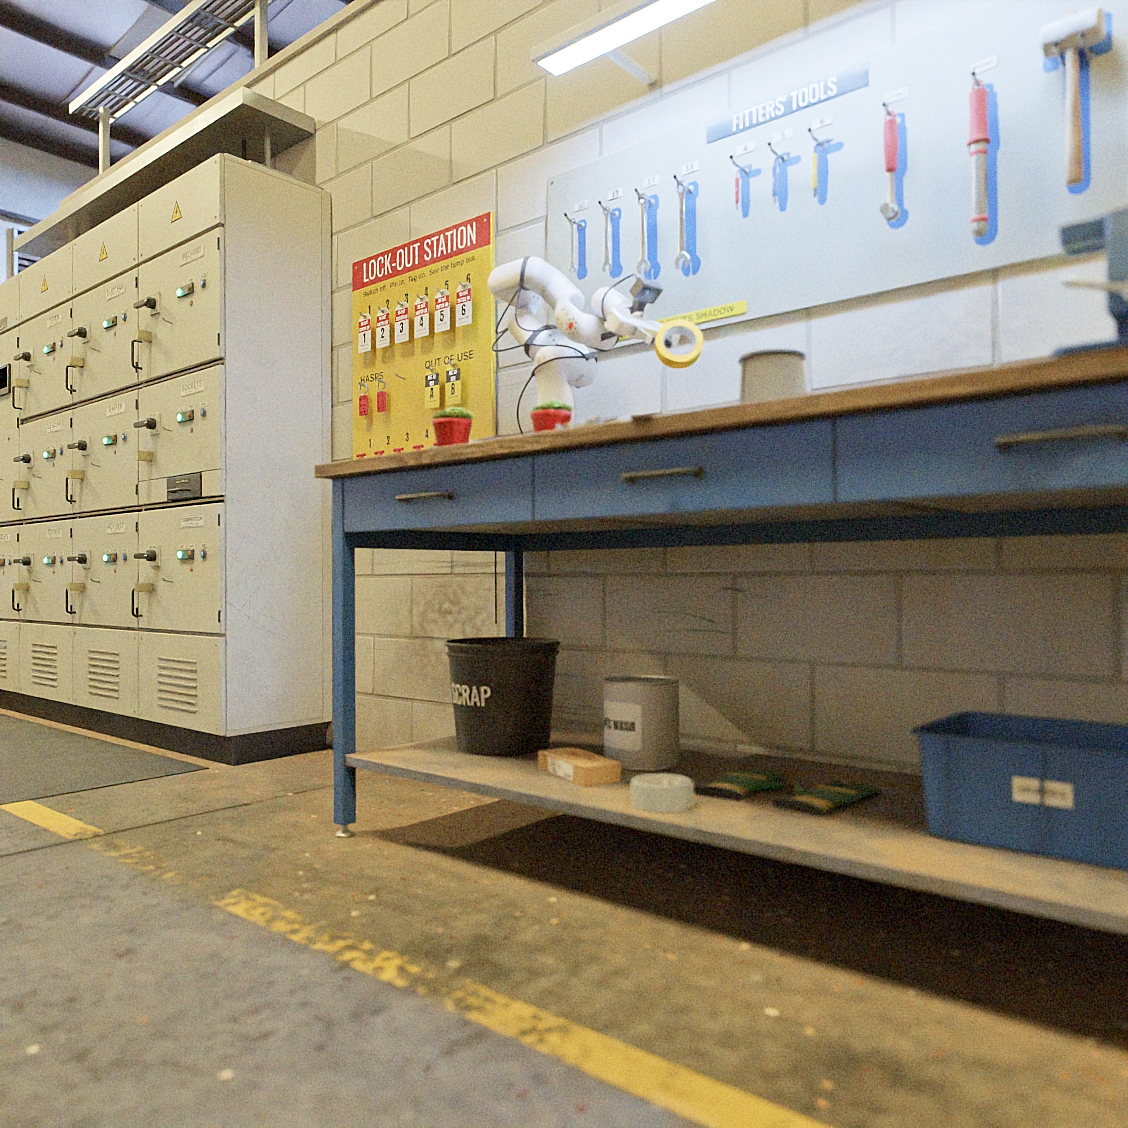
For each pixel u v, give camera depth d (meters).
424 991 1.362
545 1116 1.045
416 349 2.991
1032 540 1.806
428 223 2.989
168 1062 1.167
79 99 4.805
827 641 2.084
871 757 2.017
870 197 2.012
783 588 2.156
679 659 2.345
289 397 3.191
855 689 2.040
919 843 1.424
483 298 2.788
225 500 3.007
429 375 2.916
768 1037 1.220
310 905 1.723
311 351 3.263
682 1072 1.135
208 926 1.622
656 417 1.543
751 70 2.218
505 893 1.781
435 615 2.958
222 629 2.991
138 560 3.379
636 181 2.428
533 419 1.895
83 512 3.789
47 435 3.939
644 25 2.129
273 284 3.148
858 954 1.484
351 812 2.179
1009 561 1.833
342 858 2.010
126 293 3.447
